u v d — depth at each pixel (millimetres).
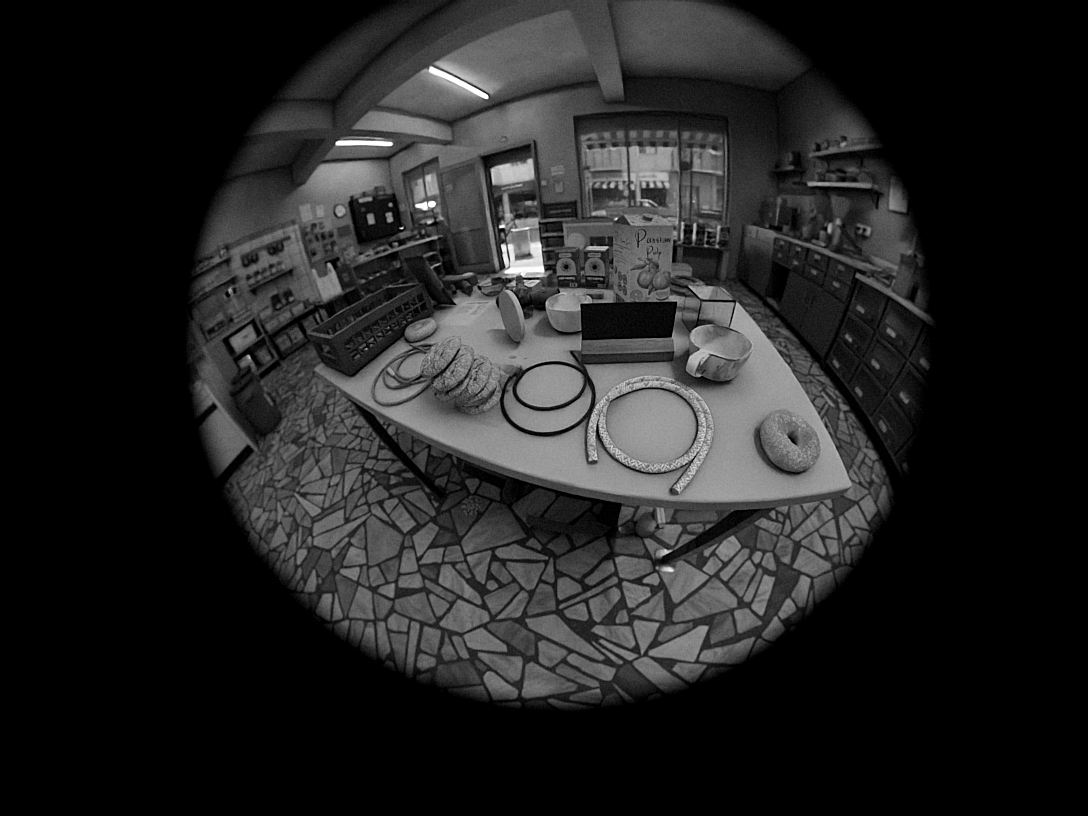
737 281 2893
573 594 482
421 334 480
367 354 408
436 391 265
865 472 436
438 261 3607
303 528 486
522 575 546
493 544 646
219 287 1032
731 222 2607
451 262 4400
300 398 1338
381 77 925
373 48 675
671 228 370
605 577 525
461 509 767
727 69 1268
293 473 728
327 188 2450
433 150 3208
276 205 1659
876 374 586
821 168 1097
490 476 908
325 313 2728
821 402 907
